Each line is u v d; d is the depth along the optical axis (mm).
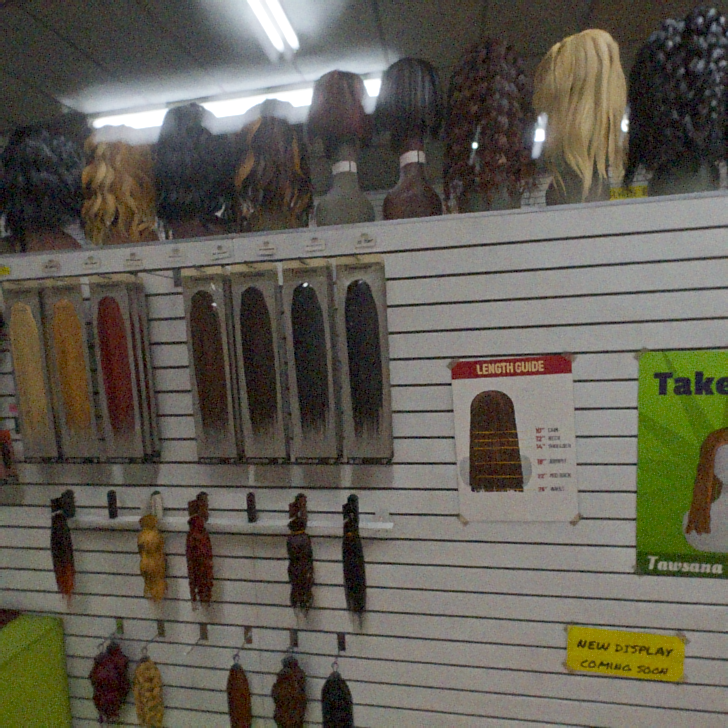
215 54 2948
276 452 1298
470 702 1371
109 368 1337
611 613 1281
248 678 1492
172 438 1486
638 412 1226
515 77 1297
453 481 1328
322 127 1415
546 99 1335
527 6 2629
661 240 1188
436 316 1300
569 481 1271
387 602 1391
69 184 1631
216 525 1469
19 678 1433
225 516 1461
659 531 1241
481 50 1296
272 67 3125
